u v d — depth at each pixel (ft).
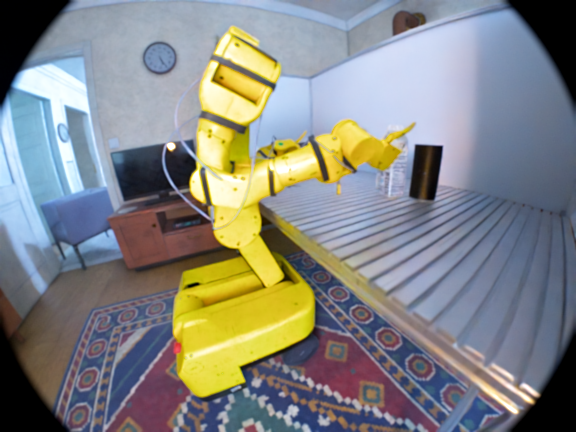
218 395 2.031
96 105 4.145
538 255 0.883
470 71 1.957
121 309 3.611
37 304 3.325
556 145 1.323
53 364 2.086
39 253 3.980
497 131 1.915
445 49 2.125
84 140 9.663
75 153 9.595
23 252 3.335
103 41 3.600
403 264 1.034
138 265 4.865
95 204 5.326
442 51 2.175
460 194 2.292
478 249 1.070
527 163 1.678
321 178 1.562
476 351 0.496
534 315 0.535
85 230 5.021
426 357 2.443
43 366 1.975
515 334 0.497
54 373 1.946
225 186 1.384
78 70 6.225
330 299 3.908
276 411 2.018
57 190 6.453
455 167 2.576
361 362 2.572
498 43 1.500
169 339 3.036
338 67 4.141
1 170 2.802
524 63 1.341
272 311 2.213
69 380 1.928
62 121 6.314
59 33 2.859
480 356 0.477
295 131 5.533
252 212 2.003
